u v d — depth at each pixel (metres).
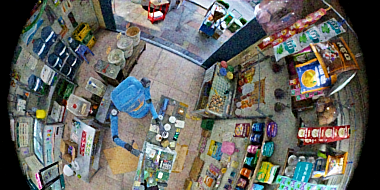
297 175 0.407
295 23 0.249
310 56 0.174
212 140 2.244
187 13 3.205
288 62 0.941
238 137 1.609
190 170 2.358
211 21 2.600
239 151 1.448
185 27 3.024
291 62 0.854
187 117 2.545
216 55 2.418
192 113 2.628
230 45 1.967
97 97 1.512
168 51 2.660
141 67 2.340
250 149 1.164
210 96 1.970
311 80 0.174
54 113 0.978
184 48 2.857
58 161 0.849
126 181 1.742
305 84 0.199
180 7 3.157
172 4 2.573
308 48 0.431
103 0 1.095
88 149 1.048
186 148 2.422
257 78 1.648
